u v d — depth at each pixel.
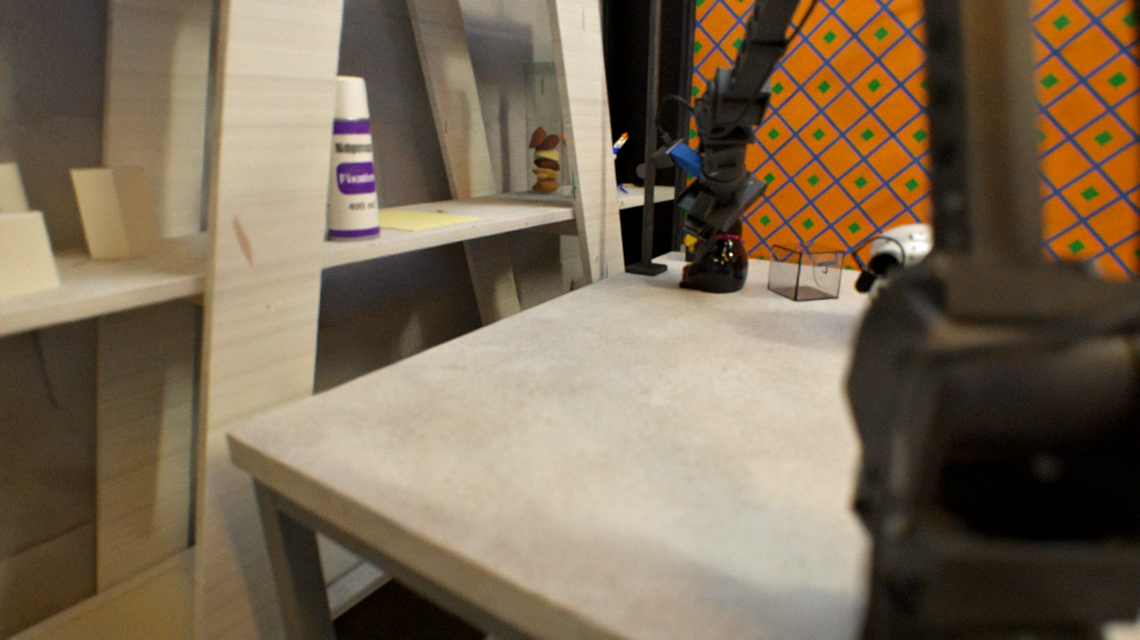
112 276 0.573
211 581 0.615
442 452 0.476
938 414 0.214
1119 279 0.212
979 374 0.213
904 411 0.197
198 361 0.974
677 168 1.212
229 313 0.582
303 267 0.637
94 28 0.778
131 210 0.658
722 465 0.456
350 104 0.698
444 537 0.376
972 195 0.236
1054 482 0.247
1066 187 0.889
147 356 0.808
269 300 0.613
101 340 0.764
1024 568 0.206
